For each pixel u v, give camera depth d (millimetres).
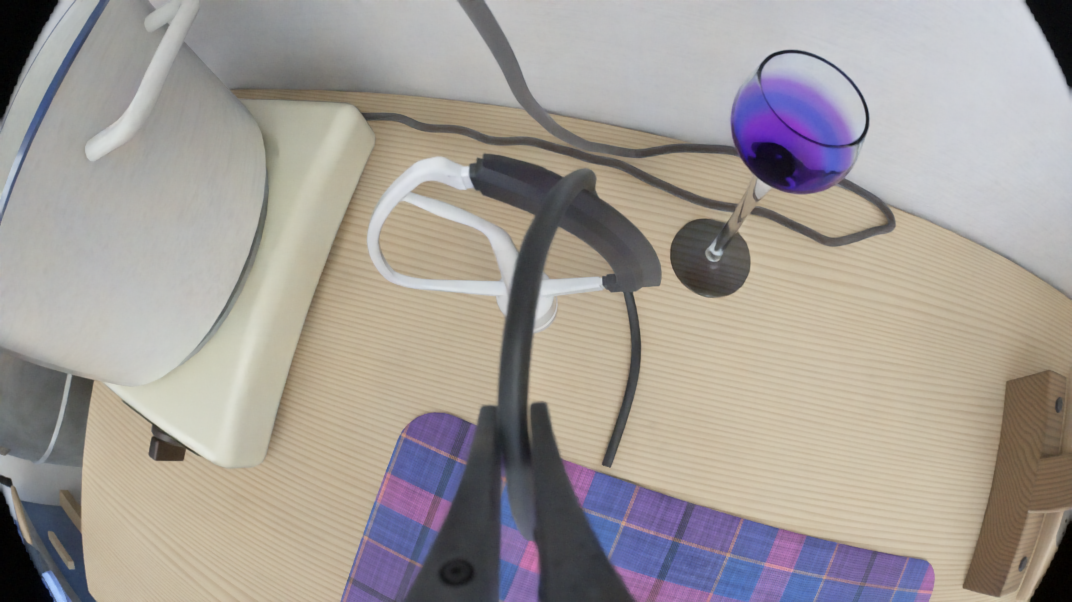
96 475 292
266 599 258
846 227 289
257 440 254
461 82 328
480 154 326
